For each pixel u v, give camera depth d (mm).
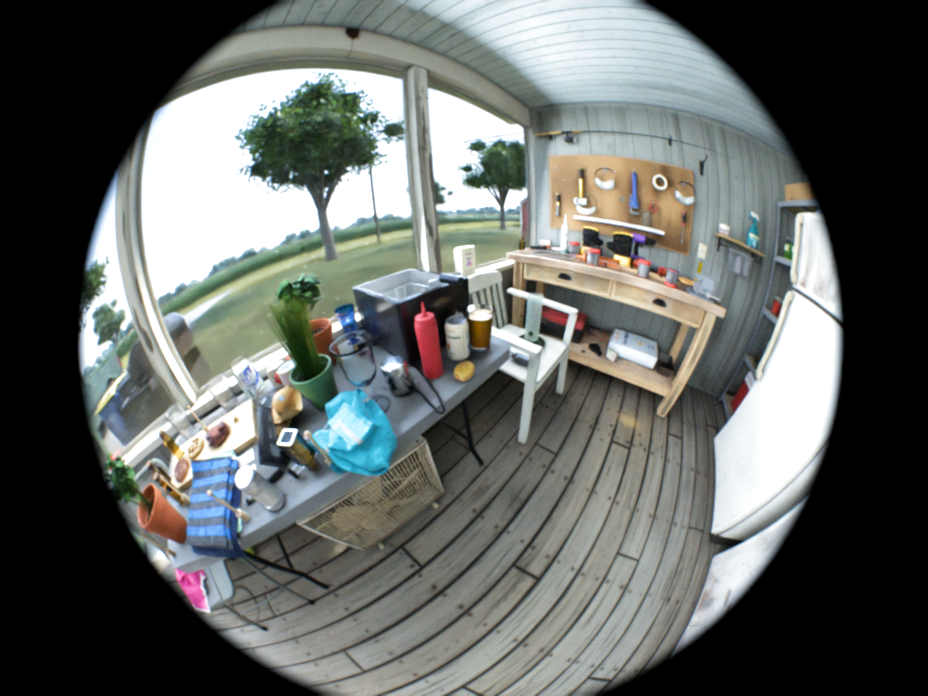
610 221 1195
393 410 474
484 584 489
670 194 814
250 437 340
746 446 299
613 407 1233
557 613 303
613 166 1015
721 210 551
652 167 806
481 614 360
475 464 1038
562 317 1526
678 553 288
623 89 484
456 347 592
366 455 341
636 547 446
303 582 363
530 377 909
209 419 368
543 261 1277
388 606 375
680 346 1127
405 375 496
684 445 796
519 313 1638
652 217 1005
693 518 394
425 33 295
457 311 675
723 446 498
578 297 1759
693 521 380
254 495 188
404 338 556
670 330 1232
